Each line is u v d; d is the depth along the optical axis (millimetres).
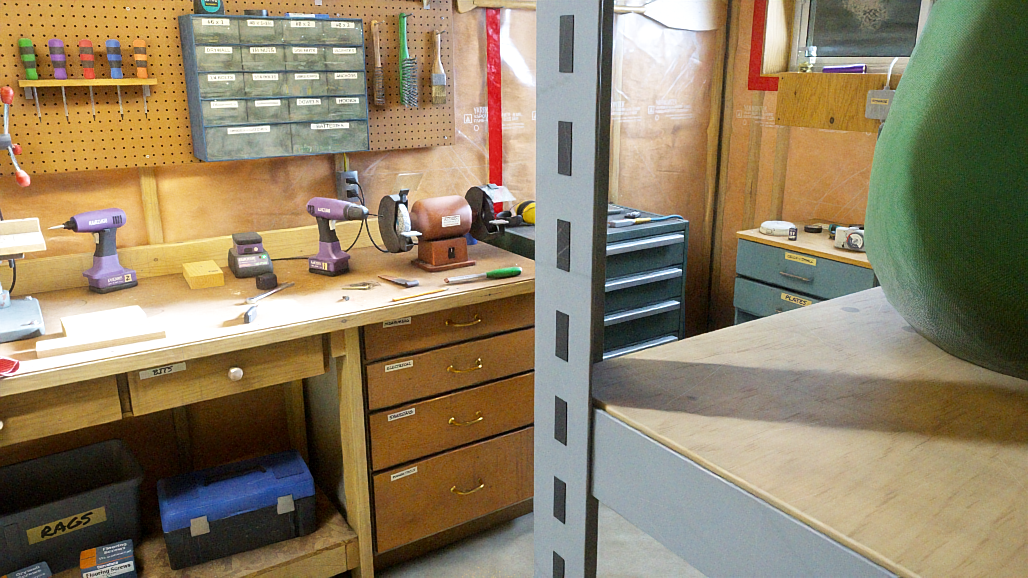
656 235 2896
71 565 2079
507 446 2489
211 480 2147
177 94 2277
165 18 2214
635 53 3265
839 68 3155
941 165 296
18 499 2195
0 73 2031
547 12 293
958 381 331
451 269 2410
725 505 259
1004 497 244
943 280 316
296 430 2621
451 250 2406
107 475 2326
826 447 275
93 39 2129
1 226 1876
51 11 2061
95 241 2151
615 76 3220
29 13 2036
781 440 280
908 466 262
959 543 221
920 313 348
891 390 323
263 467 2219
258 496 2126
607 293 2822
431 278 2312
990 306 309
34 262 2157
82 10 2099
